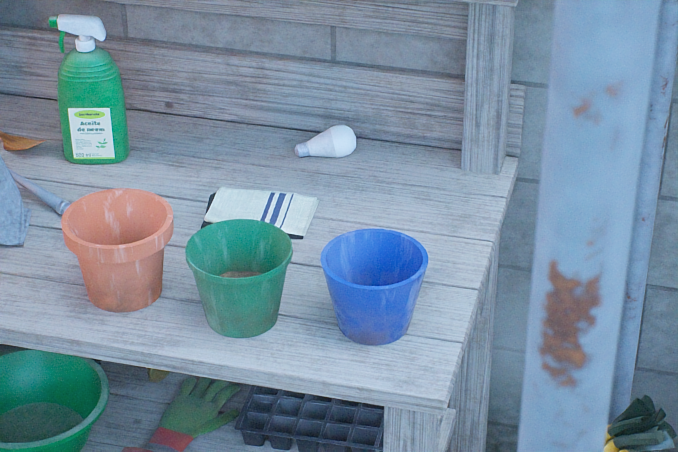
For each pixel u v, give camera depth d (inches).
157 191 102.36
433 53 104.00
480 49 98.94
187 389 116.15
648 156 100.56
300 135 108.66
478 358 113.20
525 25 101.06
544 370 27.36
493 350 116.93
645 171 101.24
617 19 23.13
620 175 24.86
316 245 96.74
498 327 115.58
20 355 114.48
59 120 110.76
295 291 92.50
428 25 101.37
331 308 91.00
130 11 108.41
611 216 25.28
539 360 27.37
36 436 112.47
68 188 102.79
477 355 113.07
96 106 102.61
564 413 27.66
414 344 87.97
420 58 104.48
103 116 103.02
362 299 85.04
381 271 90.18
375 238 89.41
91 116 103.01
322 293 92.31
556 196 25.33
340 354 87.23
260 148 107.13
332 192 102.10
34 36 110.79
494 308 113.08
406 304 86.21
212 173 104.30
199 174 104.20
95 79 101.42
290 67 106.64
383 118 106.99
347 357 86.99
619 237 25.61
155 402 115.92
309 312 90.67
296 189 102.46
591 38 23.41
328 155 105.30
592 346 26.81
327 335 88.75
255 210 99.65
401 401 84.65
